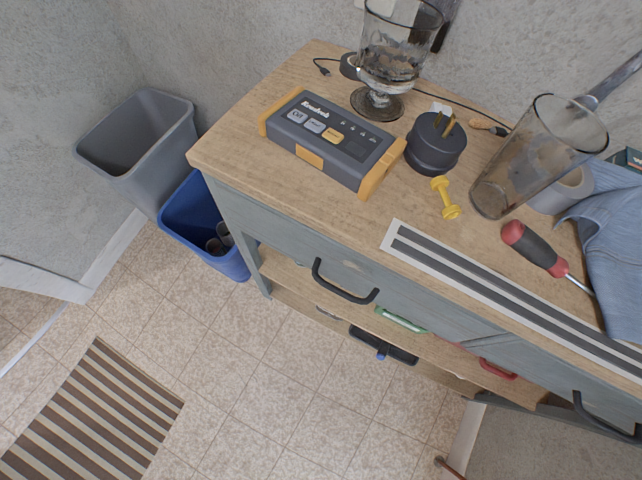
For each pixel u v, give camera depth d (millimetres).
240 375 1038
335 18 453
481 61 395
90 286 1077
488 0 326
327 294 775
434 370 1000
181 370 1021
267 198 337
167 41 688
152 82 898
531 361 352
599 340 279
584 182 326
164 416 937
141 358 1021
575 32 310
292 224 367
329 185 344
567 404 644
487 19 343
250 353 1077
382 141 333
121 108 822
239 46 605
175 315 1109
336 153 320
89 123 785
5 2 526
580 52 322
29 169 688
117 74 789
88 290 1067
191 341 1073
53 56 624
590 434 566
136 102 864
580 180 331
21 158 660
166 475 858
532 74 369
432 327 434
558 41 324
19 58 576
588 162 347
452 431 989
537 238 303
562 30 314
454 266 311
